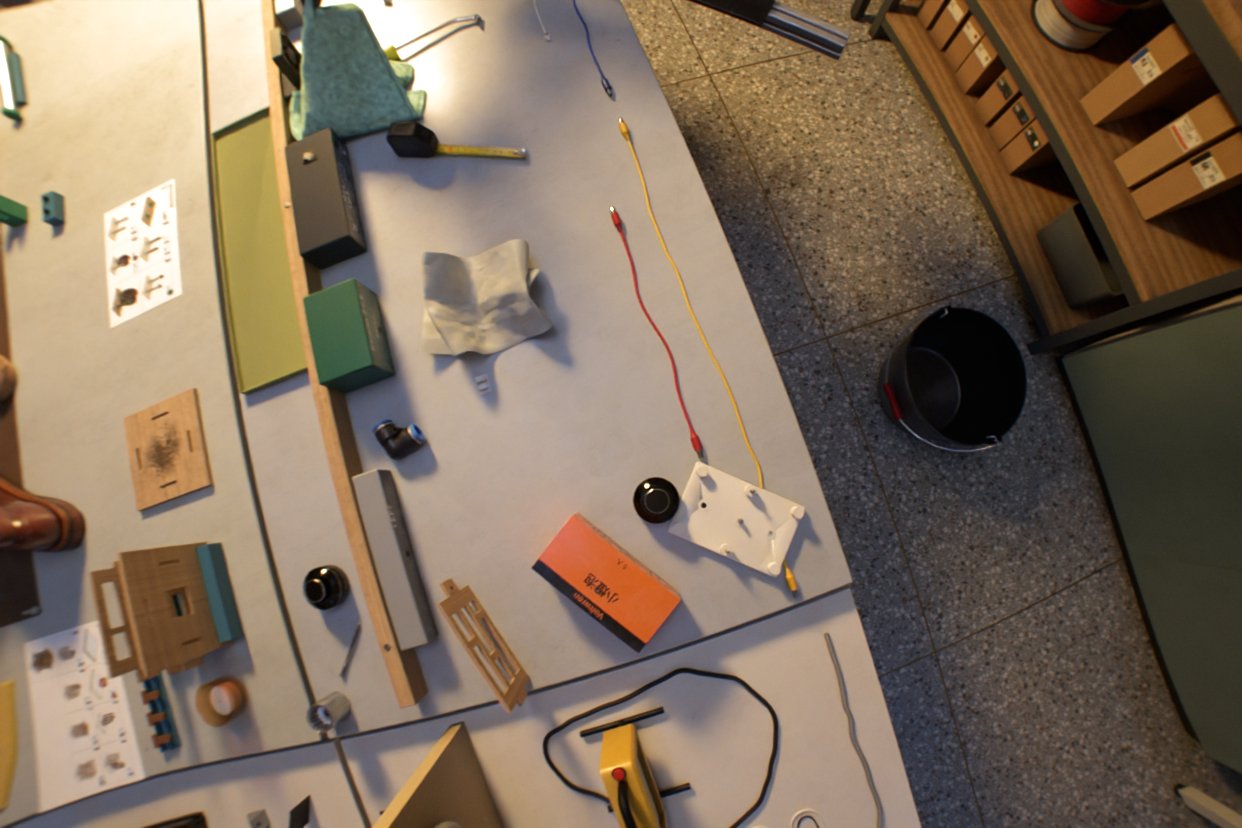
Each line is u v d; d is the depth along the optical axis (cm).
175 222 65.9
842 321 140.3
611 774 45.2
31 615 58.3
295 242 60.2
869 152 147.5
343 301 56.7
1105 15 96.6
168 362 62.8
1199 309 100.3
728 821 54.8
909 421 122.7
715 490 57.4
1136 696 122.2
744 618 56.4
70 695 56.6
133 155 68.1
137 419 61.0
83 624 58.0
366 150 66.1
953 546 130.7
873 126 148.8
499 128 65.8
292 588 58.2
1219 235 97.9
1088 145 101.9
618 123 65.3
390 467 59.9
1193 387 93.3
